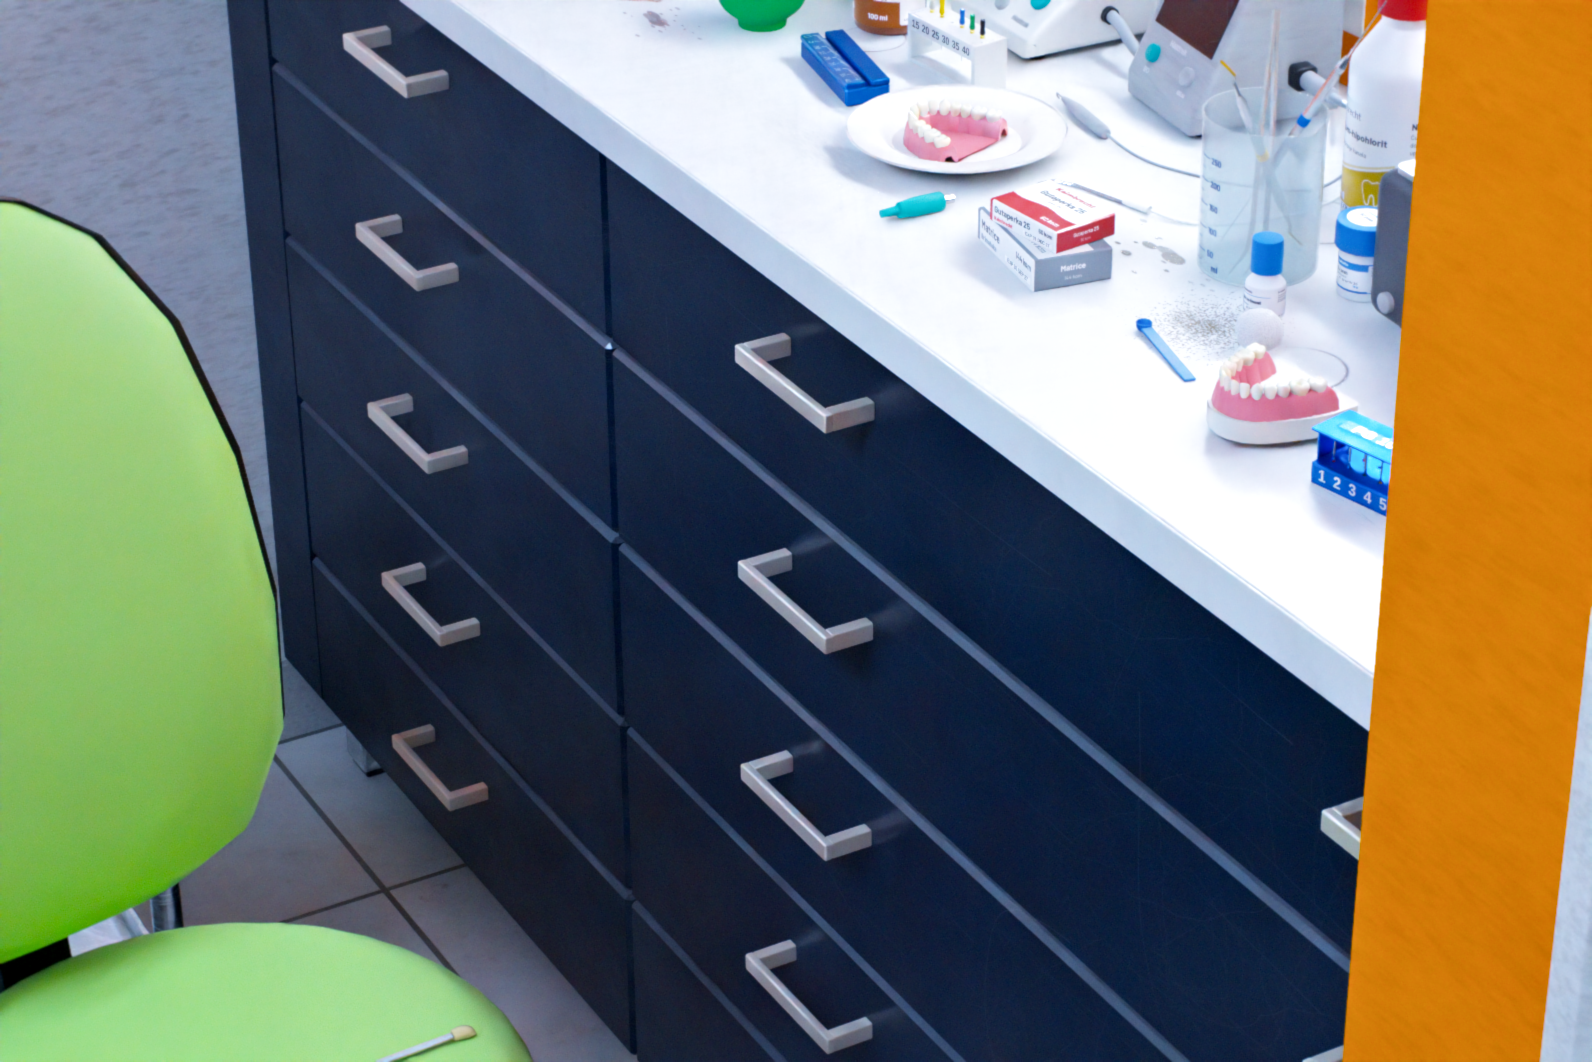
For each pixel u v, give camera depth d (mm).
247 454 3182
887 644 2198
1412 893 1214
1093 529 1951
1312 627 1766
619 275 2408
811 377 2199
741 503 2329
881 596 2189
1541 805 1139
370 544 2971
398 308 2778
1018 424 1961
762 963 2410
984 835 2149
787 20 2460
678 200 2262
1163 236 2156
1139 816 1984
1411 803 1201
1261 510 1867
